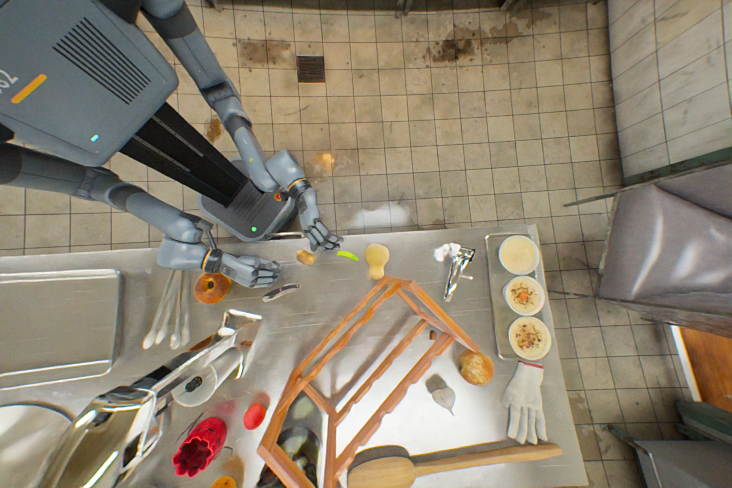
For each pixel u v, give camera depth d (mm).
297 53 1653
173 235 512
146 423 340
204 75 590
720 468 1332
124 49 431
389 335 723
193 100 1569
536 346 710
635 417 1604
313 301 715
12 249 1421
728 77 1379
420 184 1639
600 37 1831
